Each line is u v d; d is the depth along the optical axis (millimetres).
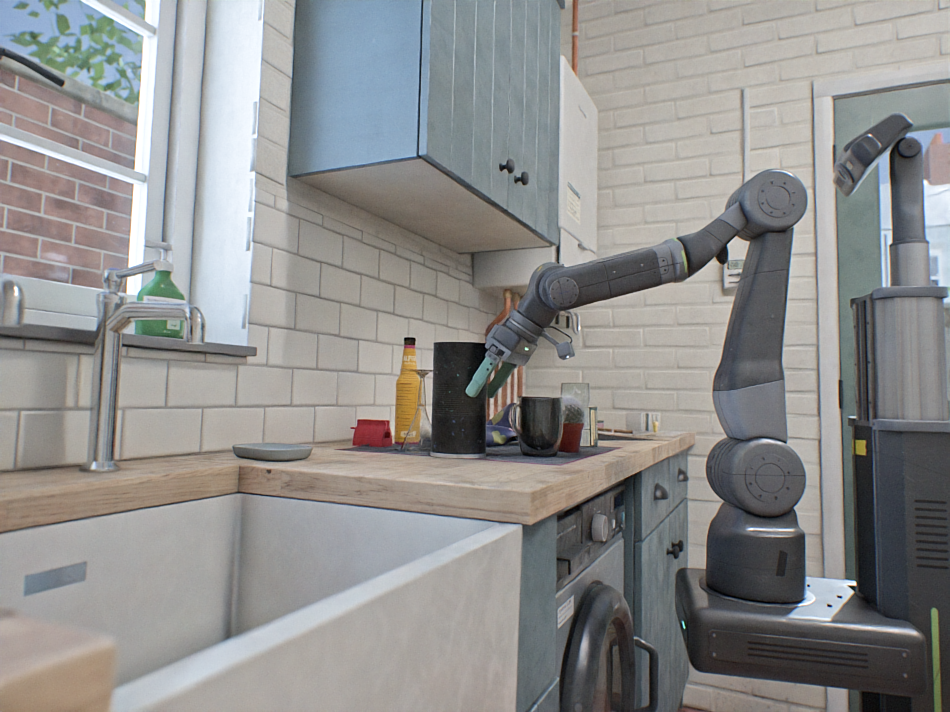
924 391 955
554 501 863
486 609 688
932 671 911
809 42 2239
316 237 1415
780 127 2258
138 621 817
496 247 1949
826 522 2087
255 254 1248
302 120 1336
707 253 1052
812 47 2236
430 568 583
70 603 740
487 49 1466
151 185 1255
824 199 2166
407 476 889
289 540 929
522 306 1135
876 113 2137
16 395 854
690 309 2333
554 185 1893
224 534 947
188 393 1102
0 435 836
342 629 462
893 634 885
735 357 1043
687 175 2376
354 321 1537
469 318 2111
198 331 811
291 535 929
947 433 932
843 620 911
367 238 1590
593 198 2372
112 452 873
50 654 276
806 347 2168
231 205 1277
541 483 851
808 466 2135
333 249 1468
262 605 938
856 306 1067
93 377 871
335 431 1465
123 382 994
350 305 1526
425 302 1847
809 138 2215
